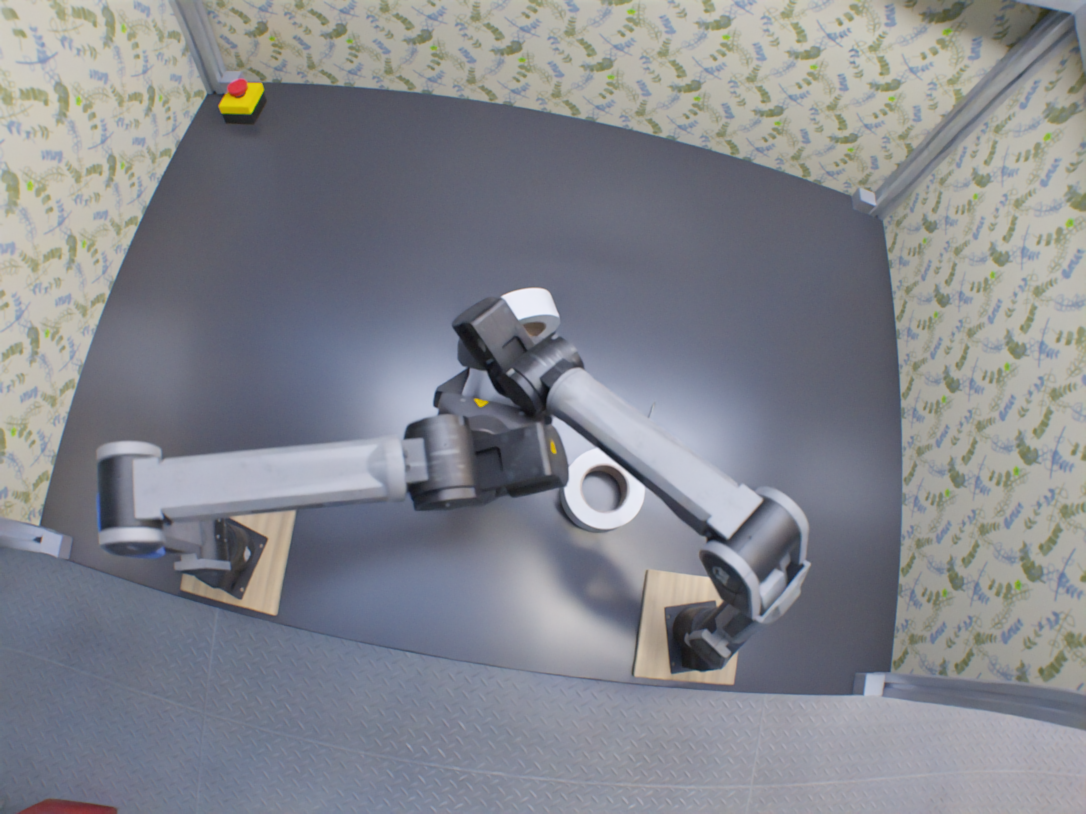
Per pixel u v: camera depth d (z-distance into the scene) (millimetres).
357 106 1080
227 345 930
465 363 817
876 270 1122
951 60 778
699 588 907
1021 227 745
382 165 1048
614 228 1064
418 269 1000
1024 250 738
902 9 723
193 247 967
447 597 874
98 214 833
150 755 1360
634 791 1502
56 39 646
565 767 1503
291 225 997
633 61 962
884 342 1078
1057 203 678
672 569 921
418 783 1449
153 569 825
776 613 554
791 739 1580
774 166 1148
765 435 996
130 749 1355
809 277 1092
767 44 859
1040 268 704
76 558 809
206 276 956
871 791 1555
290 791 1396
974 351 848
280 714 1451
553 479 570
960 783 1584
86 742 1338
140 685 1409
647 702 1572
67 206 748
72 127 710
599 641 881
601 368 991
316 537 873
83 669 1391
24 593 1416
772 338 1045
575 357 653
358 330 961
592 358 994
